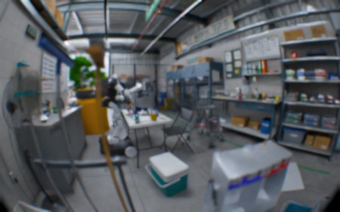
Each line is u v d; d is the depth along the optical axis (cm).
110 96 196.9
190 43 475.2
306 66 124.7
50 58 158.9
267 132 177.2
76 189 93.6
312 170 55.5
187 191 112.7
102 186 113.0
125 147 199.2
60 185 78.7
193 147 226.3
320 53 72.9
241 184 39.6
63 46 209.8
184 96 501.1
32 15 68.6
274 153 45.8
